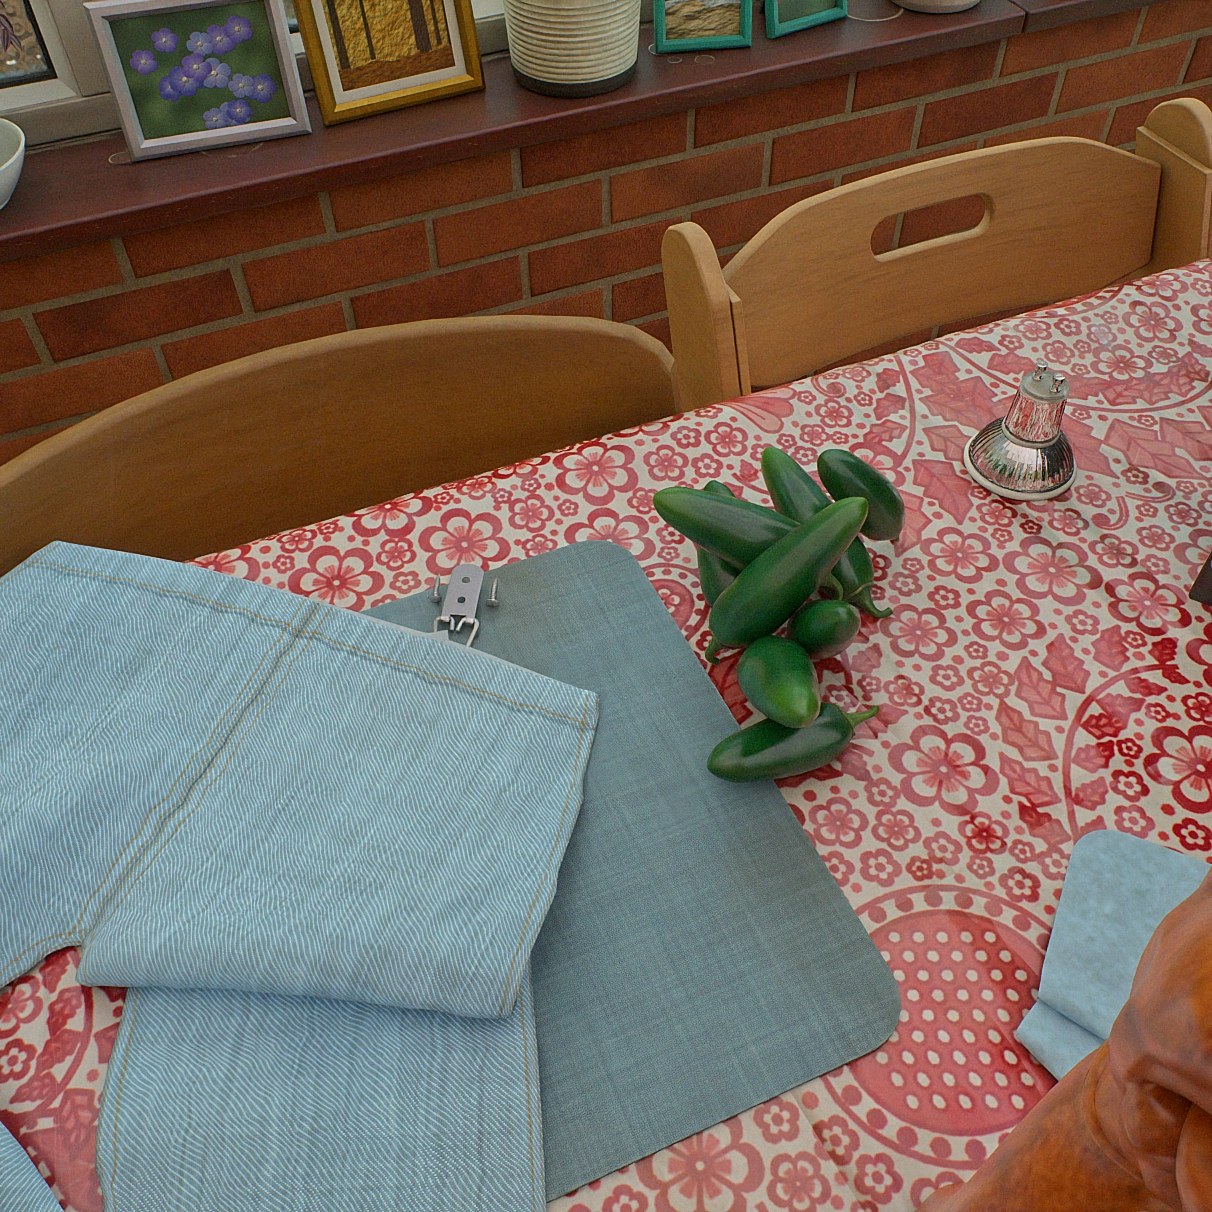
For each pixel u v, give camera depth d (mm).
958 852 522
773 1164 438
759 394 729
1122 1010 210
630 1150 440
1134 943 489
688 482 682
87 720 572
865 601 610
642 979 484
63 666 596
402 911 471
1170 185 915
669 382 738
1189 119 887
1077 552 641
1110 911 500
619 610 617
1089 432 706
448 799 530
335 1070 452
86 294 1254
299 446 745
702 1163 438
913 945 494
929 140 1563
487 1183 428
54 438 663
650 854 522
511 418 768
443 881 486
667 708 575
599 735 565
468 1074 451
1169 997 181
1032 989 480
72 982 490
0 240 1143
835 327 895
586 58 1269
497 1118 440
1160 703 573
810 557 544
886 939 496
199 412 699
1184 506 663
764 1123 447
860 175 1556
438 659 591
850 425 715
